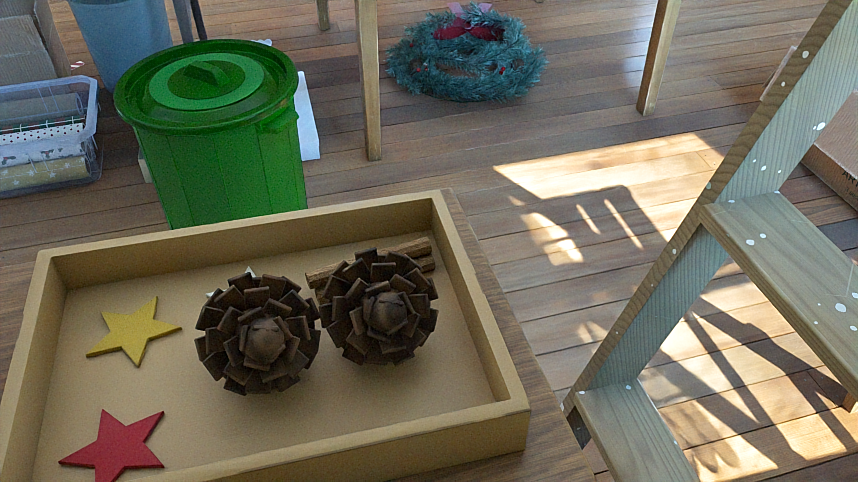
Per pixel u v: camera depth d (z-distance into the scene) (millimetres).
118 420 349
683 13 2368
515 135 1825
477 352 380
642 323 796
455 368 373
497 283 431
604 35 2248
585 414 851
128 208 1607
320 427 346
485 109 1919
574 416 913
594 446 1151
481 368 372
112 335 386
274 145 1248
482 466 339
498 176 1694
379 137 1697
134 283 420
